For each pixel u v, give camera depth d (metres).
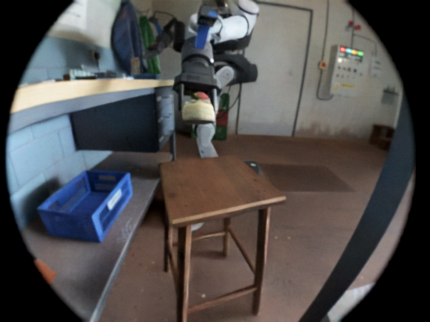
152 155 1.753
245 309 0.730
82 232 0.747
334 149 2.843
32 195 0.877
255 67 1.057
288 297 0.776
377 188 0.174
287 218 1.303
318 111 3.216
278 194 0.493
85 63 1.285
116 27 1.571
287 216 1.324
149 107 1.142
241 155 2.417
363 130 3.341
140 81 0.752
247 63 1.026
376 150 2.938
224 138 2.973
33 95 0.259
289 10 2.587
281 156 2.446
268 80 3.027
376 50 2.730
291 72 2.968
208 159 0.695
